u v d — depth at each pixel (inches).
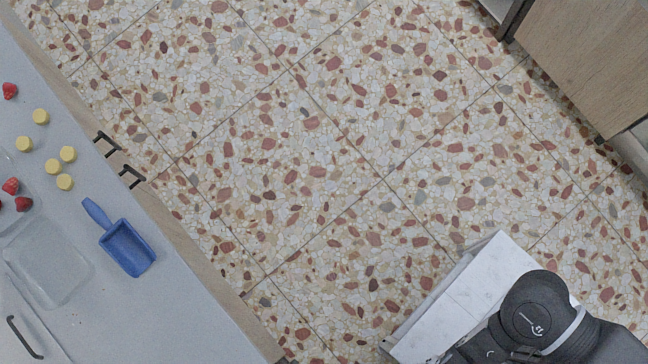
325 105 97.82
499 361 48.61
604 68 79.48
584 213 95.11
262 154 97.04
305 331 93.66
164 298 59.34
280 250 95.20
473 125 97.07
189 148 97.34
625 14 68.76
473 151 96.57
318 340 93.47
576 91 89.14
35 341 58.66
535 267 75.81
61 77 89.20
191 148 97.34
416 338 75.02
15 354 58.53
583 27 77.31
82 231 60.25
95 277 59.68
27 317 58.96
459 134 96.93
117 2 100.56
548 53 88.55
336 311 93.95
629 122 82.86
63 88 82.29
